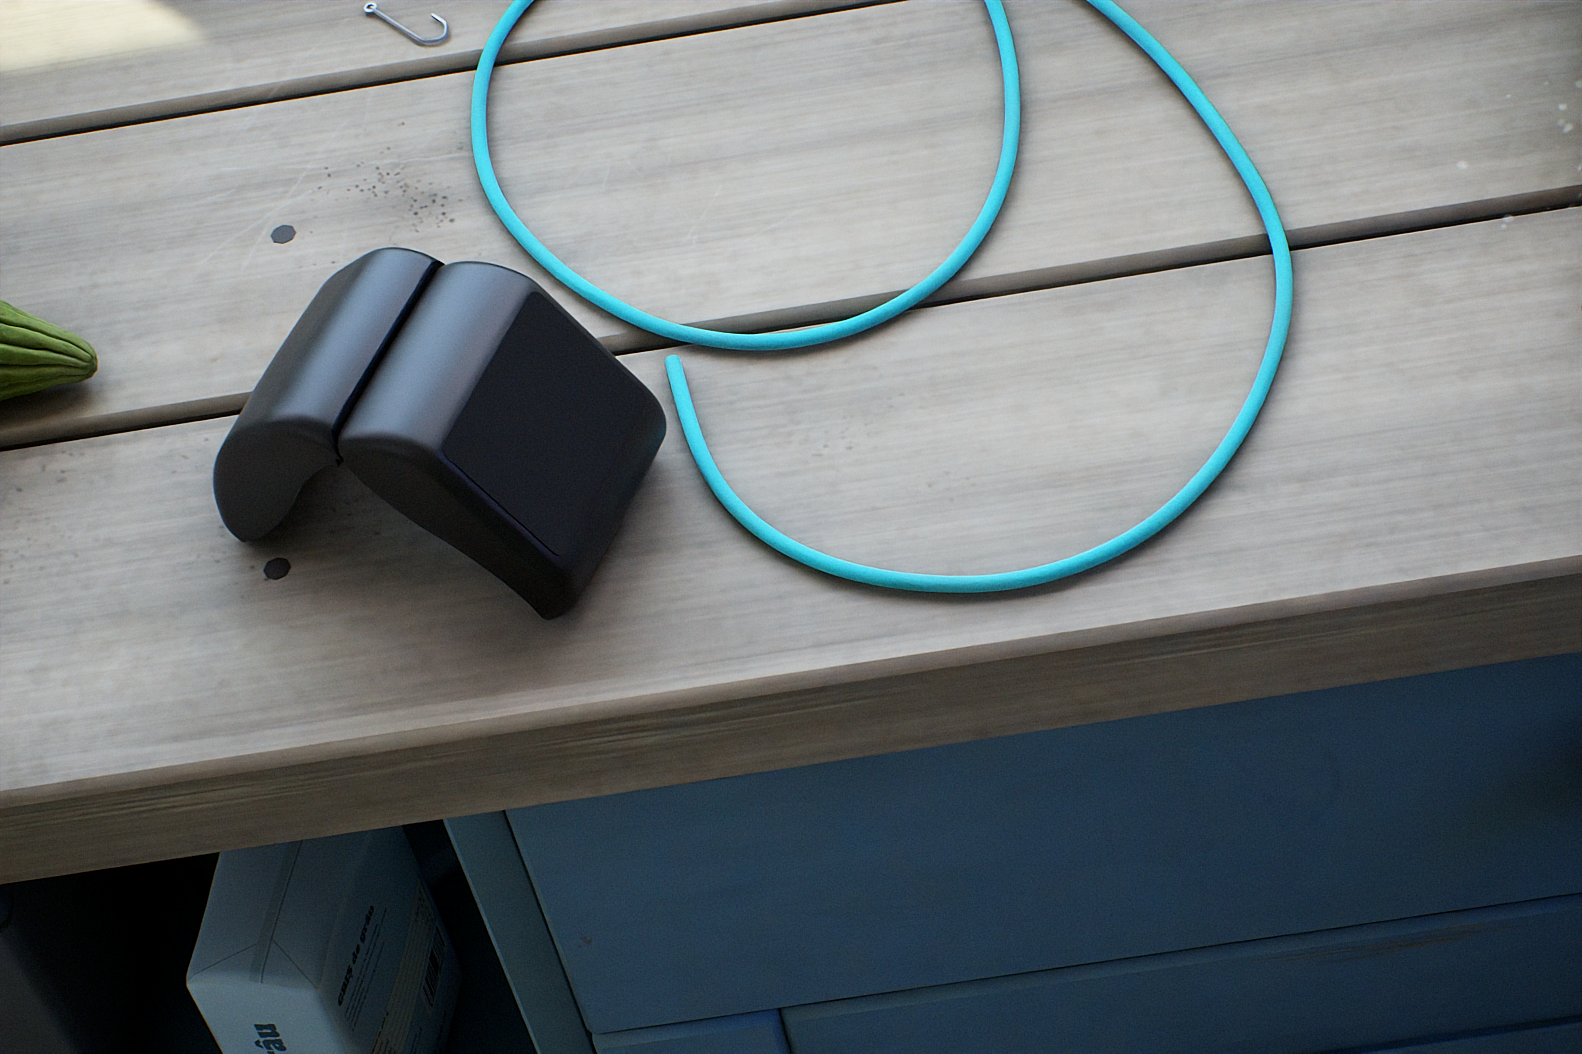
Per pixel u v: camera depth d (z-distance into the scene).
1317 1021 0.925
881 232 0.818
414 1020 1.073
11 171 0.876
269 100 0.885
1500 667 0.790
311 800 0.754
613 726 0.741
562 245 0.830
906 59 0.856
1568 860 0.866
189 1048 1.133
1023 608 0.737
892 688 0.738
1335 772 0.821
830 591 0.748
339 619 0.763
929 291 0.798
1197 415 0.766
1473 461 0.746
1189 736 0.802
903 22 0.865
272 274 0.838
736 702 0.737
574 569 0.737
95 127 0.888
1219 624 0.730
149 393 0.818
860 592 0.747
